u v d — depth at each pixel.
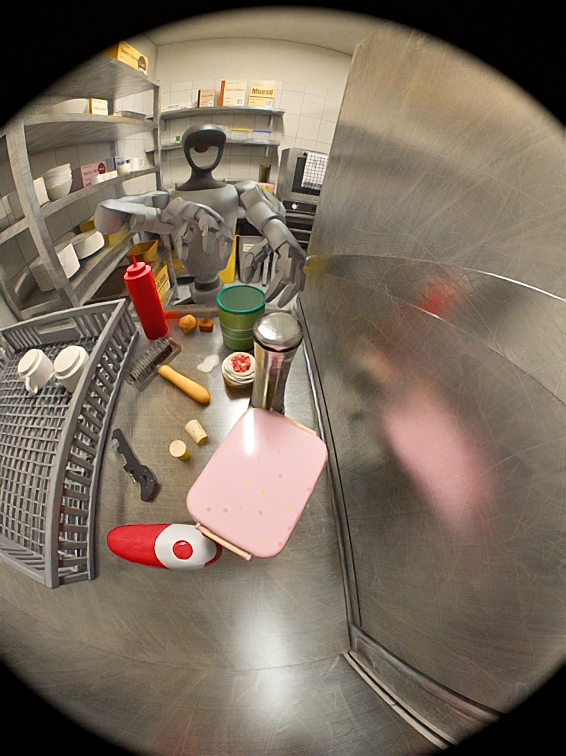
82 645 0.098
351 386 0.268
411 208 0.123
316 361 0.402
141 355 0.368
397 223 0.145
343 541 0.274
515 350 0.069
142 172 0.662
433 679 0.055
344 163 0.203
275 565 0.252
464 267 0.092
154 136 0.604
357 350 0.249
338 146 0.204
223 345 0.443
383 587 0.164
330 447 0.339
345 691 0.096
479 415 0.097
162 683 0.092
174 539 0.213
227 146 1.178
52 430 0.281
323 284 0.345
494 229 0.064
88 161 0.460
